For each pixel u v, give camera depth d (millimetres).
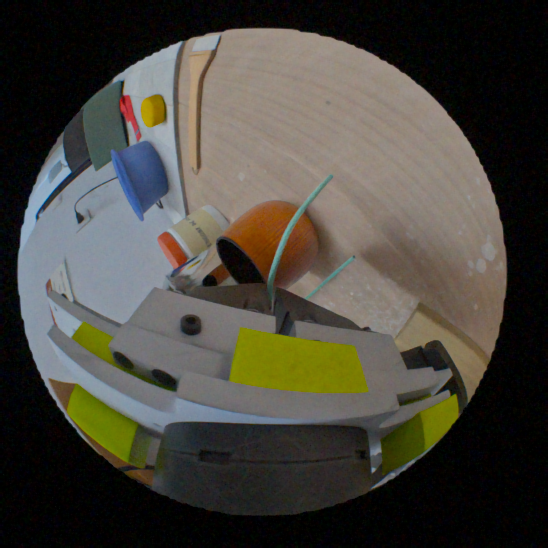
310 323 70
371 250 160
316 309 98
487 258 65
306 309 94
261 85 119
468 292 93
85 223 551
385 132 88
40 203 1403
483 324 80
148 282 523
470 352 91
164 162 370
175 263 300
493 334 61
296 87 104
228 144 203
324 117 111
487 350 69
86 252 518
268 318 68
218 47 92
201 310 64
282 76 101
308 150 143
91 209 587
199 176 299
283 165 173
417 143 75
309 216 192
